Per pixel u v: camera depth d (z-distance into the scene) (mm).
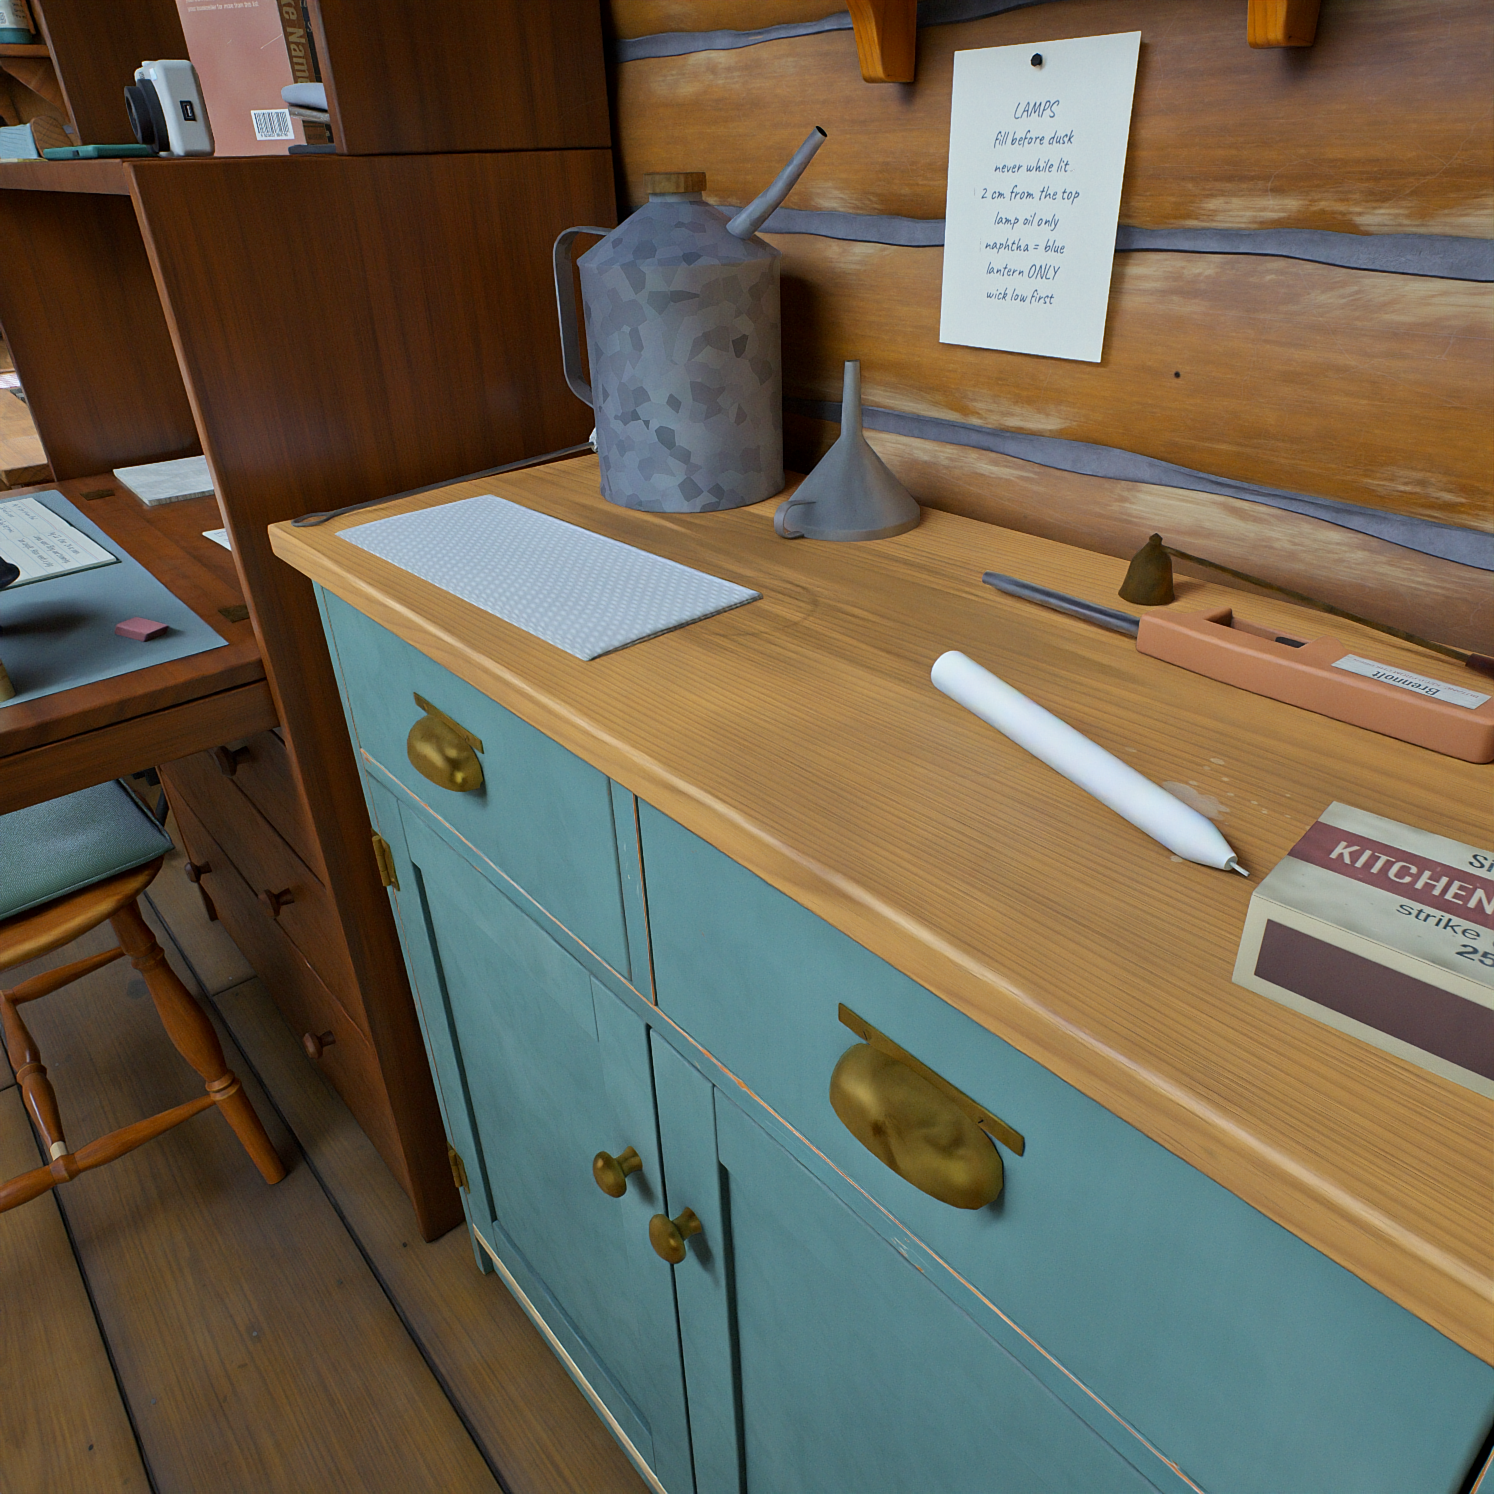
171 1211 1328
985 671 507
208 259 779
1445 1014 302
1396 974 308
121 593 1072
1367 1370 315
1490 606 562
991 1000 356
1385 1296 301
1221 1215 338
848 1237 532
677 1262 663
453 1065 1020
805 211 830
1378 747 475
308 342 841
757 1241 635
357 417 885
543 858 671
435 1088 1109
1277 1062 317
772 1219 608
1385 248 548
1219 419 635
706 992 560
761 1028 527
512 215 909
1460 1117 298
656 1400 877
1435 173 517
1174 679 539
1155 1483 410
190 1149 1410
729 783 465
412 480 933
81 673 907
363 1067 1213
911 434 828
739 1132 588
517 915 744
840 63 756
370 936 1070
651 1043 639
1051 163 652
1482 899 323
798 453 921
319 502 889
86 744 860
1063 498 737
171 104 805
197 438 1554
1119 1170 366
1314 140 548
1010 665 560
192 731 910
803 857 416
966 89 678
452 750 698
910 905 387
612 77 944
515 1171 1004
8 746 825
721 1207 644
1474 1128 294
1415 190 526
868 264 798
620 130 951
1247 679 521
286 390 843
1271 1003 338
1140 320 651
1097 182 634
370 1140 1404
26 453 1563
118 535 1241
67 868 1155
